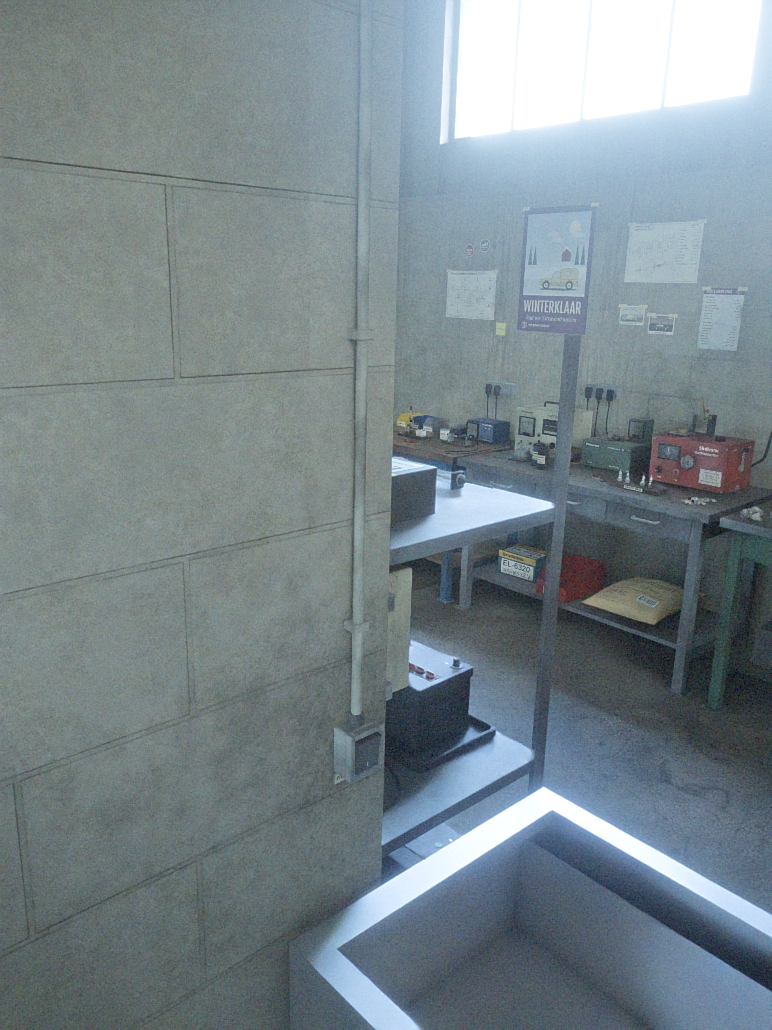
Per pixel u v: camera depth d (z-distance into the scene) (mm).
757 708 3809
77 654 948
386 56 1053
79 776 985
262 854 1214
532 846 1562
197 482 1004
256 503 1069
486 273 5212
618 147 4447
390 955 1384
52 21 791
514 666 4163
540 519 1604
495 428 5070
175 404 961
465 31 5260
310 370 1080
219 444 1013
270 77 952
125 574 966
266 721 1162
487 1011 1447
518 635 4535
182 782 1088
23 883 967
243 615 1094
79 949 1039
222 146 931
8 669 899
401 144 5595
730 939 1324
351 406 1140
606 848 1480
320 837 1289
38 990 1012
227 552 1055
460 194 5264
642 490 3961
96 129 838
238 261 976
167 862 1100
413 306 5738
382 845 1498
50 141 812
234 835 1169
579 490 4086
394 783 1681
